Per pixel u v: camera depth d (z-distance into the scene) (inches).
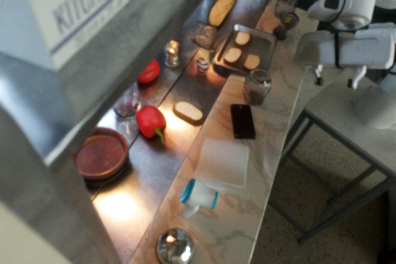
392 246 61.19
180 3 13.68
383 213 71.61
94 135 28.20
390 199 68.66
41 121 8.82
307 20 48.87
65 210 9.51
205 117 33.43
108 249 18.15
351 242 66.13
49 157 8.18
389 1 24.31
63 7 9.25
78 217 10.70
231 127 33.06
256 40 43.34
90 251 13.45
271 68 40.18
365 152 39.30
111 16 12.17
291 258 62.27
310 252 63.57
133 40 11.64
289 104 36.47
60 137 8.58
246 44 42.43
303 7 110.29
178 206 26.72
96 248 14.11
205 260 24.25
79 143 9.33
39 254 9.15
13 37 9.40
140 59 11.19
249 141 32.21
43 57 9.66
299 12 50.08
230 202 27.62
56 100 9.37
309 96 93.22
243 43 41.49
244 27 43.92
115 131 27.65
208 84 36.70
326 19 25.82
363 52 23.35
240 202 27.75
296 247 63.82
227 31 44.00
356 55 23.68
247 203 27.79
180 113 32.65
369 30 23.22
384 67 22.89
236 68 38.98
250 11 48.20
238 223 26.51
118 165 25.56
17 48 9.78
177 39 41.27
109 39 11.49
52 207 8.65
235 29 44.05
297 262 61.94
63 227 9.86
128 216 25.59
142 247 24.22
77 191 10.97
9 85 9.48
